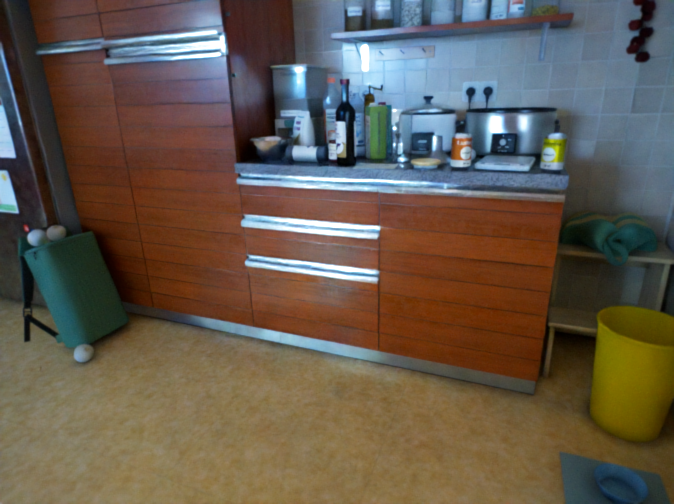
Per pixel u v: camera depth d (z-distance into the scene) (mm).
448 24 1677
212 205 1905
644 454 1404
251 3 1771
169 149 1896
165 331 2231
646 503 1237
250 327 2131
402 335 1753
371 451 1449
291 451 1460
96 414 1660
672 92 1662
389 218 1615
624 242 1706
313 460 1421
